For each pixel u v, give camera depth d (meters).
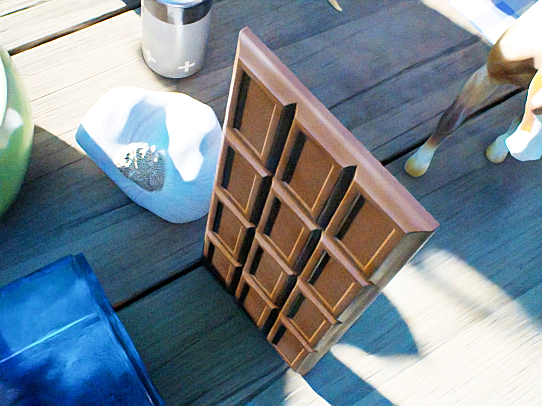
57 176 0.362
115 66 0.392
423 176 0.392
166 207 0.339
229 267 0.321
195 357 0.336
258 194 0.248
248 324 0.346
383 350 0.350
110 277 0.346
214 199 0.284
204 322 0.343
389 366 0.347
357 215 0.204
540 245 0.385
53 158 0.366
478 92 0.337
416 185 0.389
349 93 0.407
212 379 0.333
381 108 0.406
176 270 0.352
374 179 0.189
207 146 0.324
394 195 0.188
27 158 0.325
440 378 0.349
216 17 0.415
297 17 0.423
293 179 0.221
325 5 0.429
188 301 0.346
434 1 0.442
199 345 0.339
